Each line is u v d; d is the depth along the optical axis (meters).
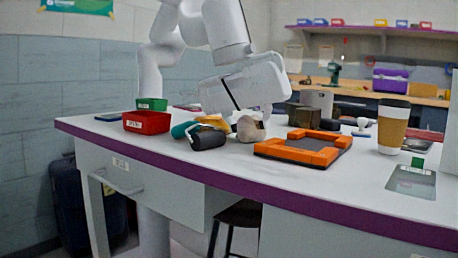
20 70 1.064
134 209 1.550
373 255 0.287
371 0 2.297
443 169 0.395
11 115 1.060
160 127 0.578
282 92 0.472
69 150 1.340
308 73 2.769
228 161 0.422
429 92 1.820
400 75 1.894
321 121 0.695
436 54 2.050
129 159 0.525
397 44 2.236
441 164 0.397
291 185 0.337
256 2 2.622
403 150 0.536
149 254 1.155
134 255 1.351
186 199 0.447
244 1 2.451
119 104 1.569
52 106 1.229
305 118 0.624
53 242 1.286
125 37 1.521
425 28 1.895
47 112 1.211
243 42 0.506
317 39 2.661
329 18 2.556
